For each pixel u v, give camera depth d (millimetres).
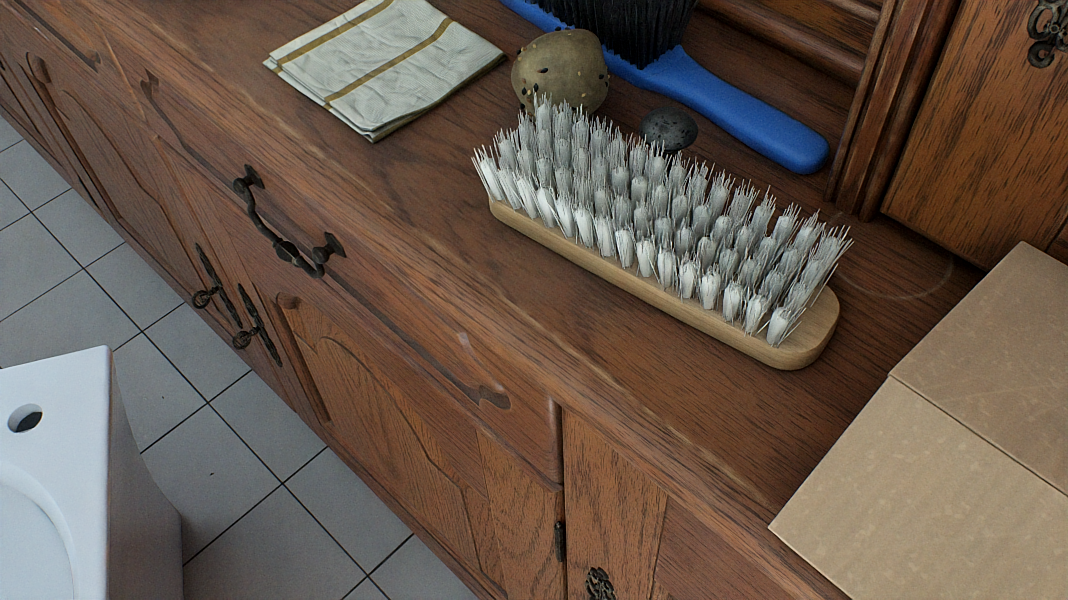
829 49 540
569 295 465
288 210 647
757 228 425
